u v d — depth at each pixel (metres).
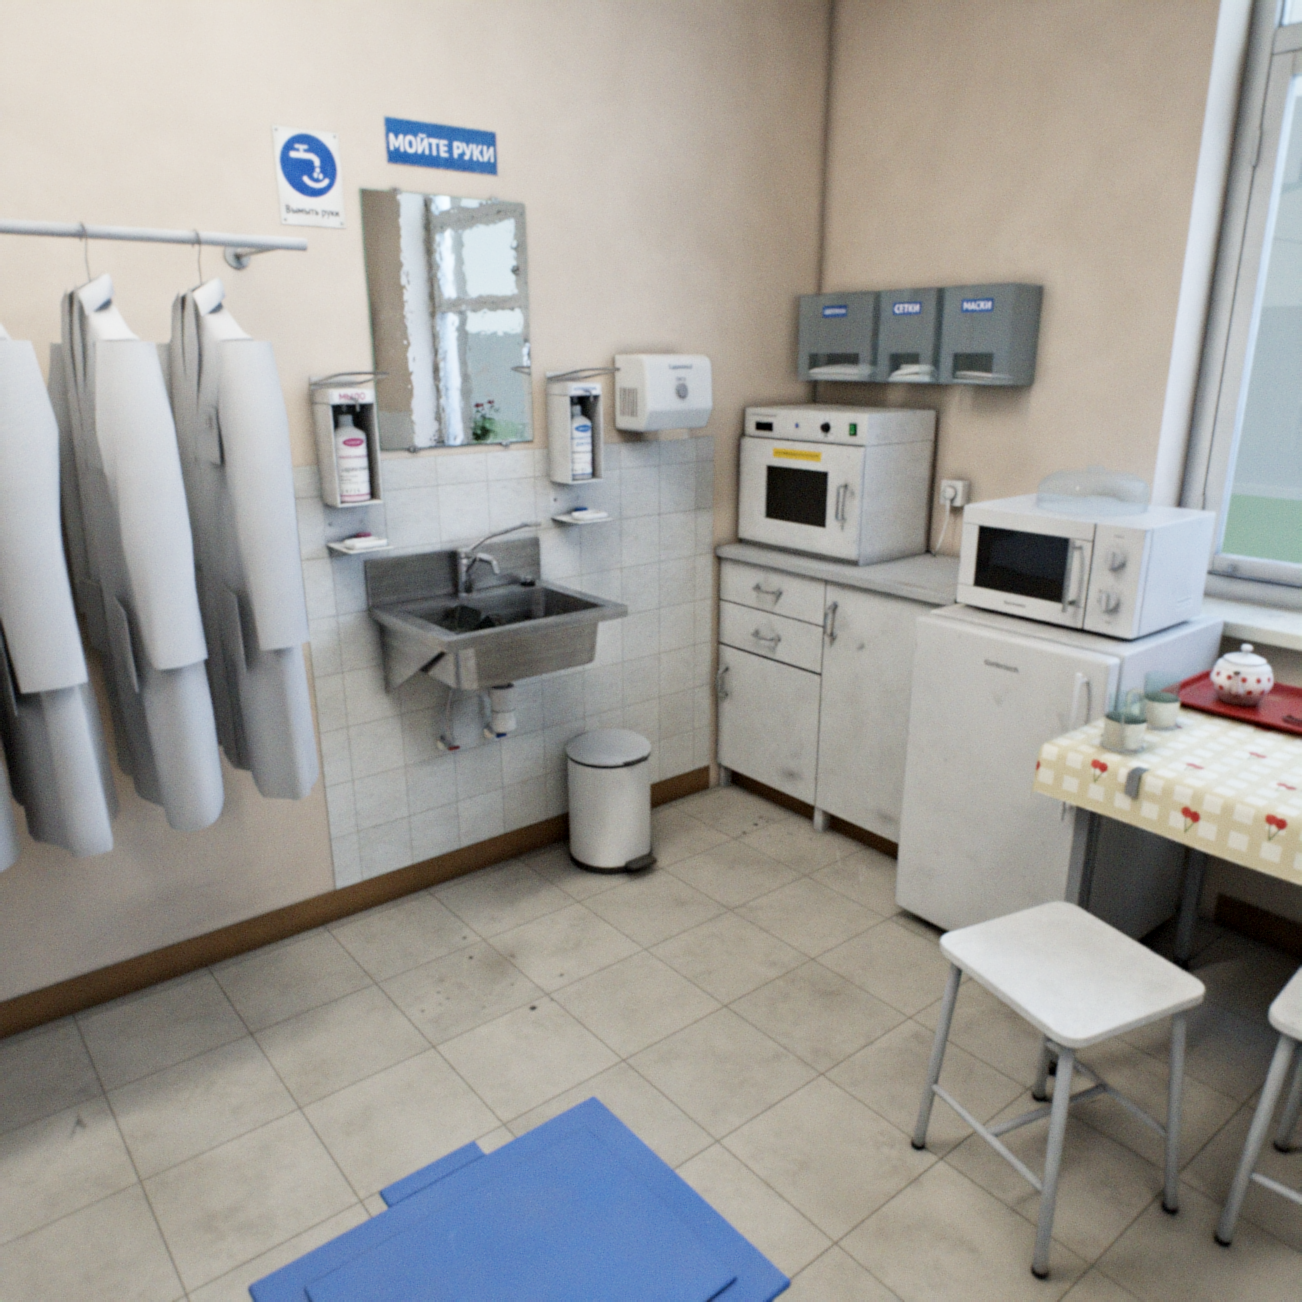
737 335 3.159
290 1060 2.186
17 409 1.550
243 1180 1.870
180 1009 2.357
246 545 1.802
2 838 1.728
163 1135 1.978
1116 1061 2.172
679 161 2.877
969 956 1.755
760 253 3.143
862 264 3.192
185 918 2.465
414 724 2.742
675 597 3.237
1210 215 2.482
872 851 3.085
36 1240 1.745
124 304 2.093
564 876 2.946
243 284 2.228
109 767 1.908
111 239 1.793
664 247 2.911
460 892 2.862
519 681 2.928
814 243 3.277
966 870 2.504
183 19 2.046
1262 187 2.445
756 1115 2.023
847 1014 2.329
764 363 3.257
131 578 1.700
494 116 2.503
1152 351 2.554
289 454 1.831
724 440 3.223
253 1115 2.029
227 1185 1.859
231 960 2.546
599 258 2.783
